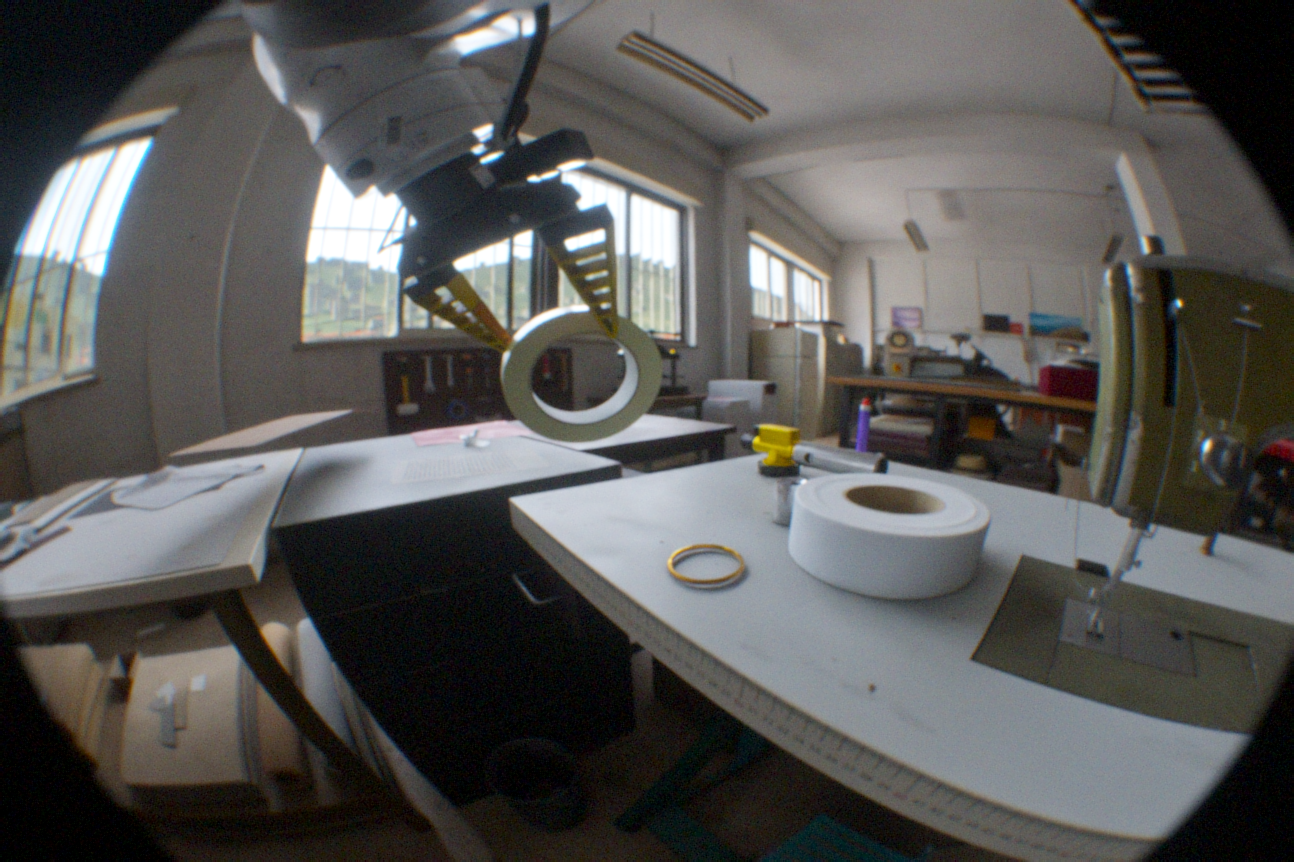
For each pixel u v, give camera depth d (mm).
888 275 5846
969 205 3478
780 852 344
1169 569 155
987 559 258
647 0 1026
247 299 1120
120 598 117
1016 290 4476
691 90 2165
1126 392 110
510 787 506
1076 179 1841
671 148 2880
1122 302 100
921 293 5569
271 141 836
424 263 198
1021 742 86
